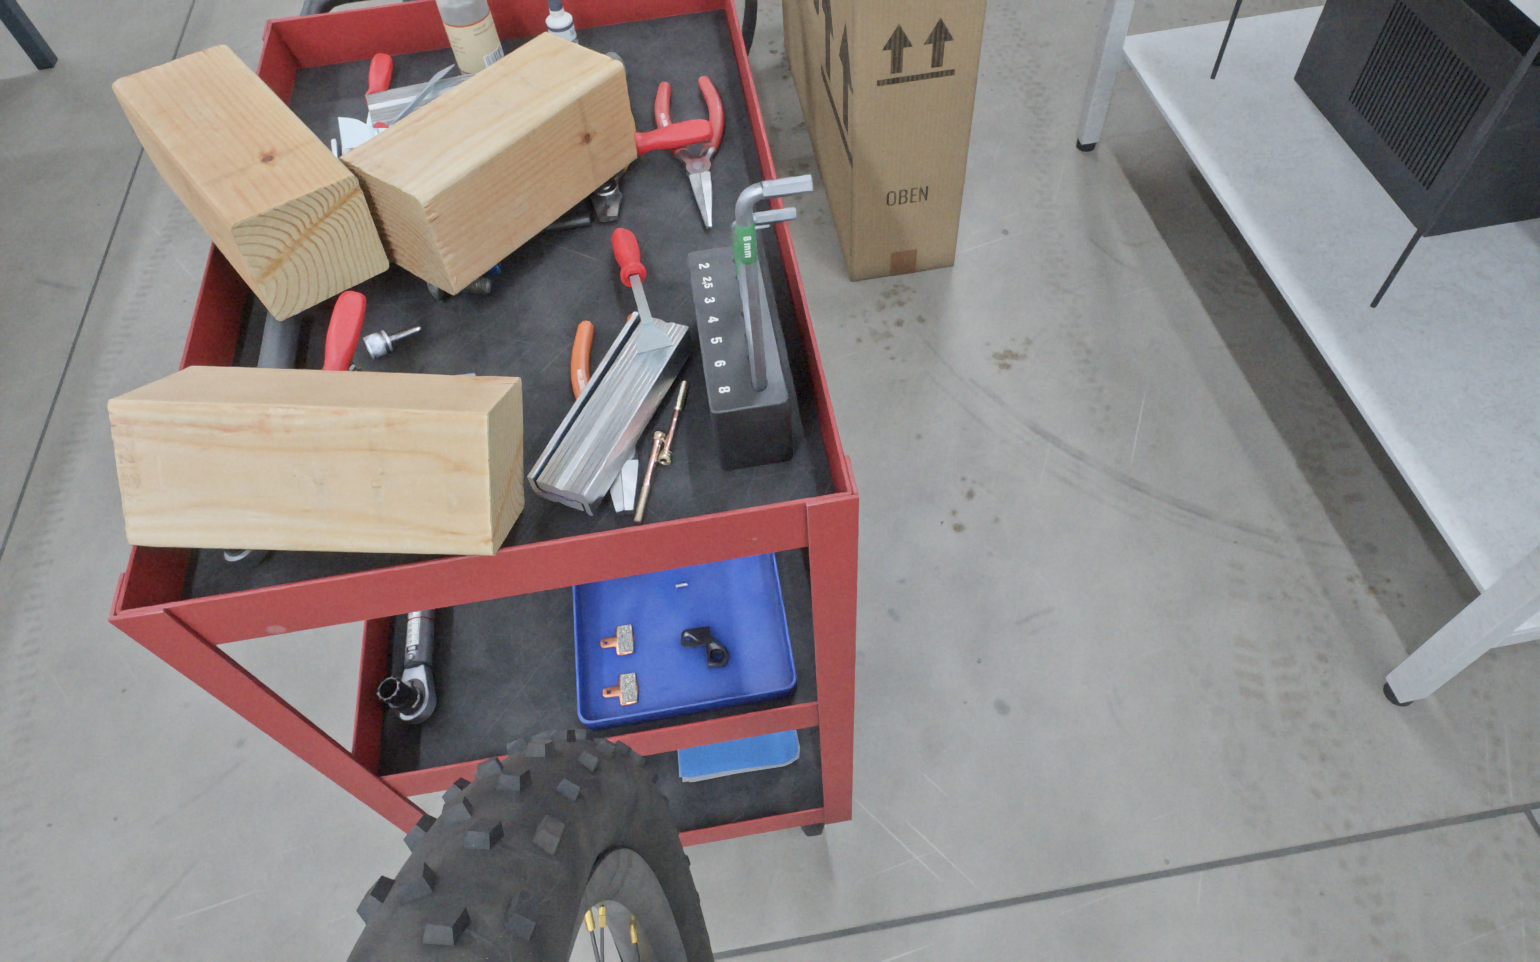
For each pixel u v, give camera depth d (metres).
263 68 0.890
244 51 2.426
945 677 1.390
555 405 0.700
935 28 1.448
